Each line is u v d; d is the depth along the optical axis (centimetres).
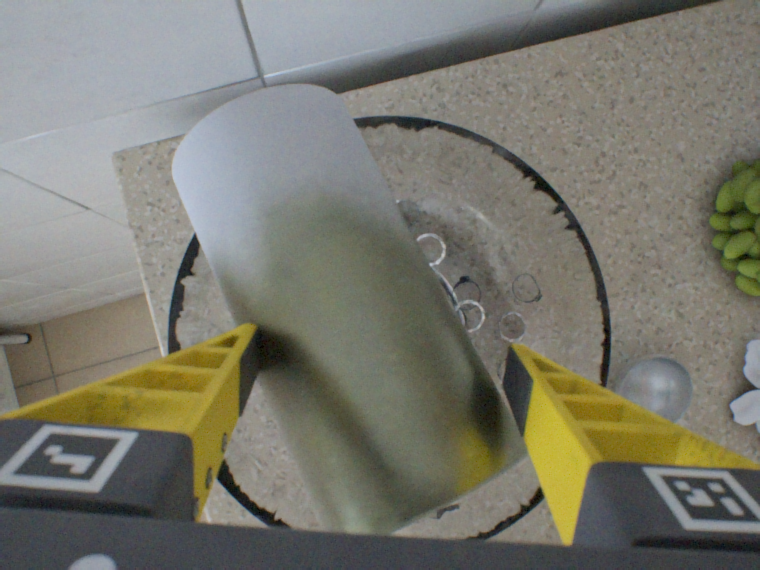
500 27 43.5
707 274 41.8
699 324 41.5
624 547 9.2
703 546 9.9
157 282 38.9
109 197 56.2
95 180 50.6
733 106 43.0
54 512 8.7
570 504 12.8
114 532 8.3
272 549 8.3
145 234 39.0
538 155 41.5
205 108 42.8
